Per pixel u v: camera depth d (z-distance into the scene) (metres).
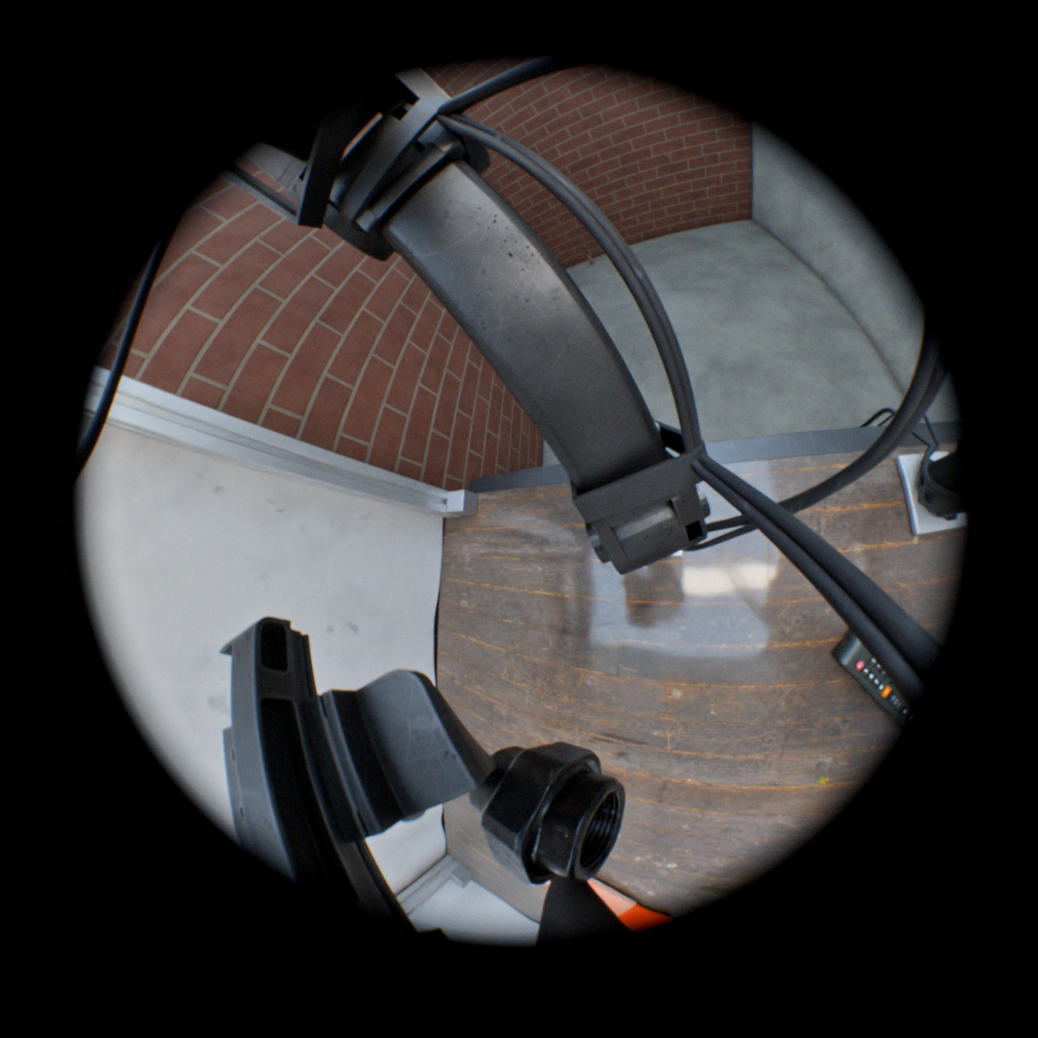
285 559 0.205
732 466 0.207
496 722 0.280
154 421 0.070
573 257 1.398
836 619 0.111
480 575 0.359
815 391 0.536
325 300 0.334
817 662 0.111
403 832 0.190
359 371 0.428
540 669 0.271
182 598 0.100
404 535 0.359
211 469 0.140
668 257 1.014
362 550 0.294
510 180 0.827
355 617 0.274
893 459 0.091
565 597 0.280
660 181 0.681
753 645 0.156
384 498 0.292
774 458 0.183
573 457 0.111
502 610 0.323
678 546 0.125
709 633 0.185
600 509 0.115
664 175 0.634
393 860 0.147
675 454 0.248
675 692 0.184
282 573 0.199
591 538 0.153
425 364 0.591
